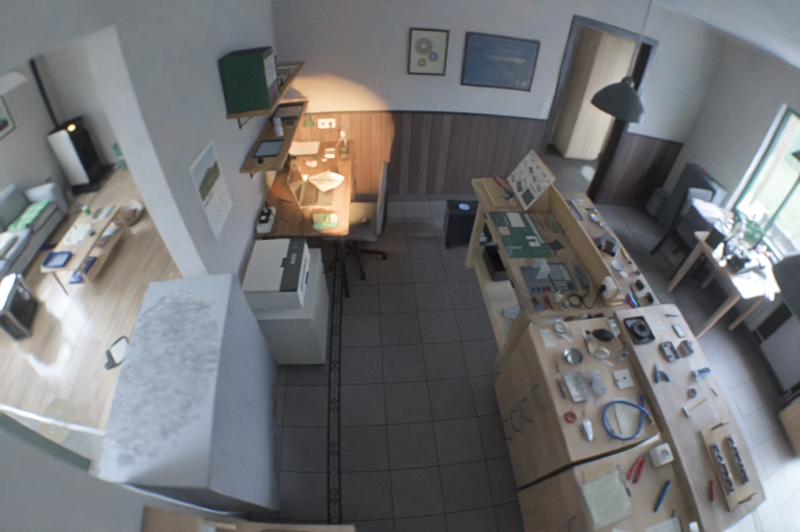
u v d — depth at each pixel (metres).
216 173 1.557
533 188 2.271
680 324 1.633
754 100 2.184
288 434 1.962
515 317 2.361
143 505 0.750
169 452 0.898
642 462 1.143
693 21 2.227
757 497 0.878
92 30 0.579
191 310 1.318
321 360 2.241
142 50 0.834
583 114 4.258
